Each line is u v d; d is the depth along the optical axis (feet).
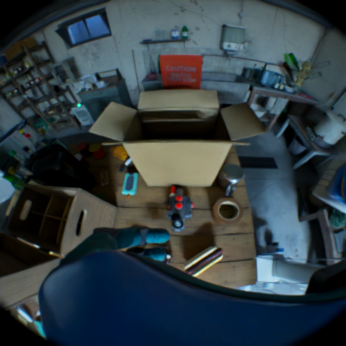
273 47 3.606
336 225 2.296
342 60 2.029
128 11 2.606
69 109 6.359
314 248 3.106
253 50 4.003
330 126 3.028
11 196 4.493
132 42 4.007
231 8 2.371
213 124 1.483
